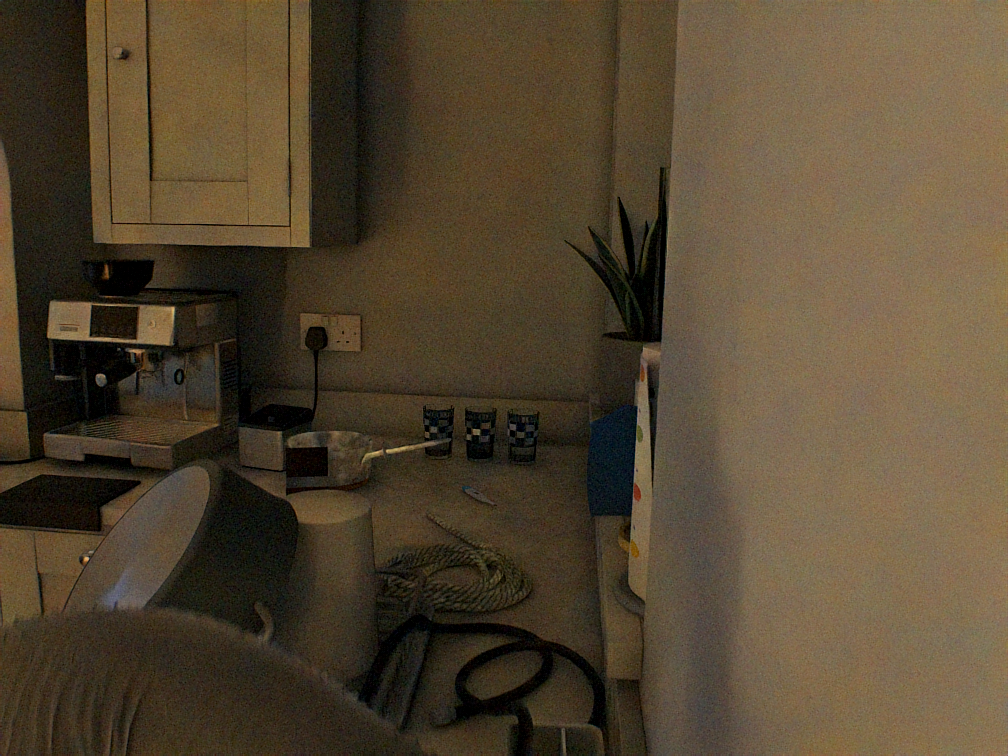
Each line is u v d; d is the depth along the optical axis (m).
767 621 0.284
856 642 0.196
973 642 0.139
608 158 1.864
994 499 0.135
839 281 0.222
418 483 1.628
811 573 0.236
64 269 1.832
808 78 0.258
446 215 1.917
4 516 1.446
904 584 0.170
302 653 0.830
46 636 0.245
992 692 0.131
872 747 0.182
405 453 1.842
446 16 1.843
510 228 1.909
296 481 1.298
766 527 0.292
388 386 1.996
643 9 1.641
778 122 0.297
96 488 1.515
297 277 1.971
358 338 1.974
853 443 0.206
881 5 0.194
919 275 0.169
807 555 0.241
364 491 1.569
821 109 0.243
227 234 1.612
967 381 0.146
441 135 1.888
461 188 1.903
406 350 1.977
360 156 1.911
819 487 0.233
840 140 0.224
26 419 1.692
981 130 0.144
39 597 1.502
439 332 1.963
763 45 0.325
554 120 1.860
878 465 0.188
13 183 1.642
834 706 0.209
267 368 2.015
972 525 0.142
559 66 1.840
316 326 1.976
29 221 1.700
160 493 0.828
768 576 0.286
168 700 0.234
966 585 0.143
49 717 0.230
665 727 0.535
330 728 0.240
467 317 1.952
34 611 1.508
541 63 1.842
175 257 1.990
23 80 1.652
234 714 0.235
